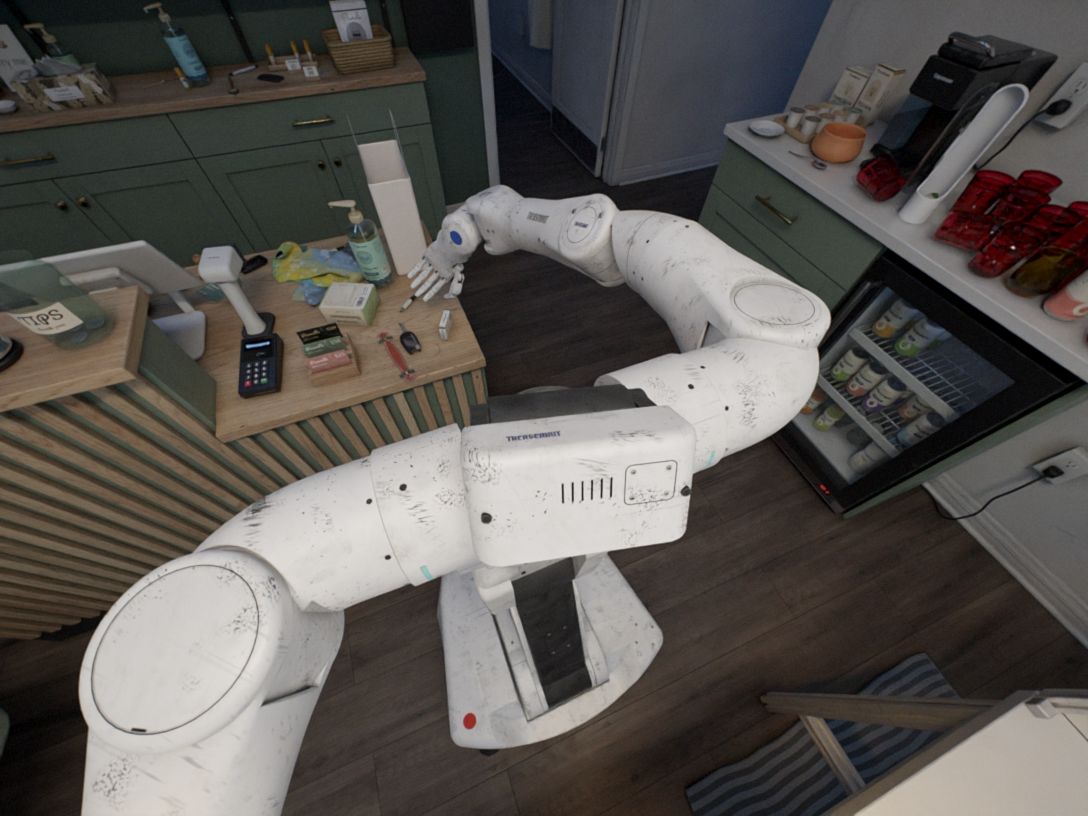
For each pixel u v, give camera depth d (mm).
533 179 2943
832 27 1475
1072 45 1027
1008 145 1089
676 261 407
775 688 1264
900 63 1333
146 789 200
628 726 1208
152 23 1602
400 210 1018
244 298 962
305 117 1731
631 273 463
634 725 1209
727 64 2557
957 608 1396
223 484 1035
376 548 248
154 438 845
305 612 248
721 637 1338
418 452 269
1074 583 1336
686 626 1355
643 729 1204
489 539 209
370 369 967
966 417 1039
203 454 912
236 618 216
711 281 378
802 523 1553
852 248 1165
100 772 203
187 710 198
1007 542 1459
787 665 1297
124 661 205
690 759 1168
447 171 2420
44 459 776
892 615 1381
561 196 2821
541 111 3581
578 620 793
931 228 1063
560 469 197
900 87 1351
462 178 2483
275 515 248
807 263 1303
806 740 1189
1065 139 1078
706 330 396
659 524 221
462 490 257
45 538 934
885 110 1405
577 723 952
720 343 346
